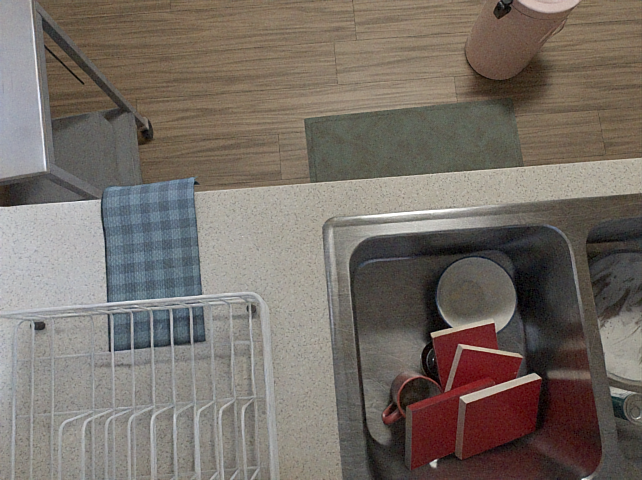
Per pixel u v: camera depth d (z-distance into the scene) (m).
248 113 1.736
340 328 0.713
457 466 0.767
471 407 0.768
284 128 1.727
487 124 1.724
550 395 0.824
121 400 0.698
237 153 1.712
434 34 1.788
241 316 0.718
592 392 0.705
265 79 1.757
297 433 0.692
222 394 0.700
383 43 1.782
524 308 0.894
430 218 0.740
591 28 1.794
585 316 0.717
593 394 0.703
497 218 0.741
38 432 0.691
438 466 0.773
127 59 1.768
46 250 0.733
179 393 0.700
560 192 0.750
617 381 0.889
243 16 1.798
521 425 0.840
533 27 1.433
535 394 0.837
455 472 0.745
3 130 0.948
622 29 1.794
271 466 0.567
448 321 0.853
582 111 1.742
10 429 0.691
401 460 0.811
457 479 0.719
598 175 0.755
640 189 0.752
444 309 0.883
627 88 1.757
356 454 0.685
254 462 0.685
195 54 1.772
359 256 0.843
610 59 1.775
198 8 1.802
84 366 0.706
